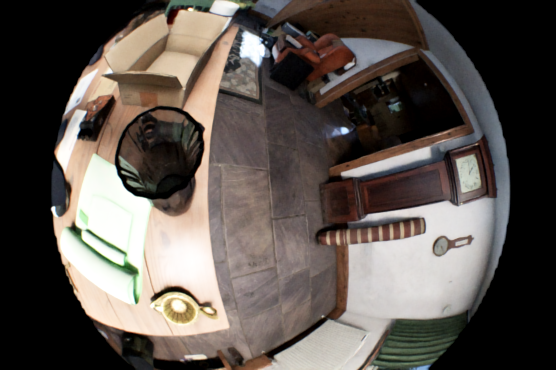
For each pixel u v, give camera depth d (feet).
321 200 5.493
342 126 8.634
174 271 0.629
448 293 1.312
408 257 3.243
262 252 3.658
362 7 1.439
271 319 3.285
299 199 4.837
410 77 6.101
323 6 2.411
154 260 0.565
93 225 0.282
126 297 0.254
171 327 0.452
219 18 0.520
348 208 4.575
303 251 4.539
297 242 4.451
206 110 0.937
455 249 1.722
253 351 2.542
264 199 4.011
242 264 3.247
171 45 0.603
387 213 4.141
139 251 0.508
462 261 1.292
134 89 0.416
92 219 0.282
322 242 4.755
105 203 0.387
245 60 4.456
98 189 0.355
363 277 4.537
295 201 4.712
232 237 3.258
